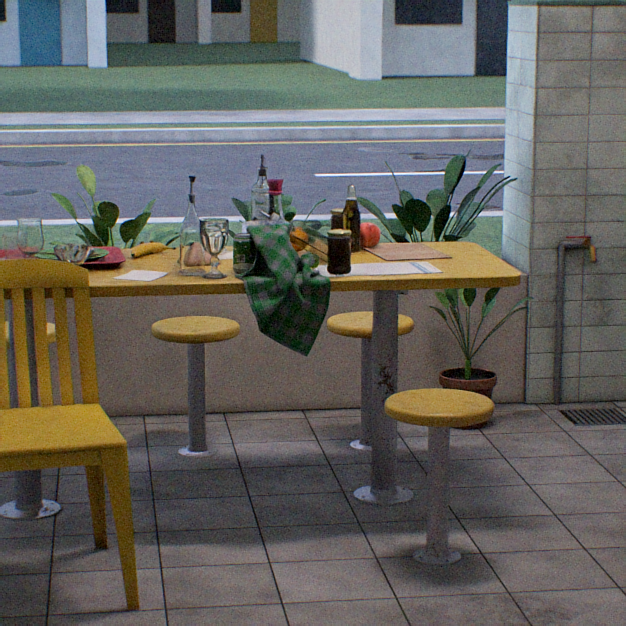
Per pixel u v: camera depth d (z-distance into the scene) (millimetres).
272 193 4709
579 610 4026
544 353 6019
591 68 5815
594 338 6031
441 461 4325
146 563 4363
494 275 4519
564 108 5833
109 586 4195
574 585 4196
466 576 4261
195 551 4456
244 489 5014
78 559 4396
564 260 5953
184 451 5415
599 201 5923
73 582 4224
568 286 5976
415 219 6007
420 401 4325
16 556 4422
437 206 6203
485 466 5254
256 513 4781
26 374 4311
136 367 5852
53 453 3929
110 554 4435
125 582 4019
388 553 4437
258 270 4534
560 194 5898
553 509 4815
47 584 4211
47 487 5040
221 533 4605
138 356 5844
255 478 5128
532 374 6030
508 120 6189
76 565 4350
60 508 4826
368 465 5267
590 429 5700
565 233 5932
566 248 5944
